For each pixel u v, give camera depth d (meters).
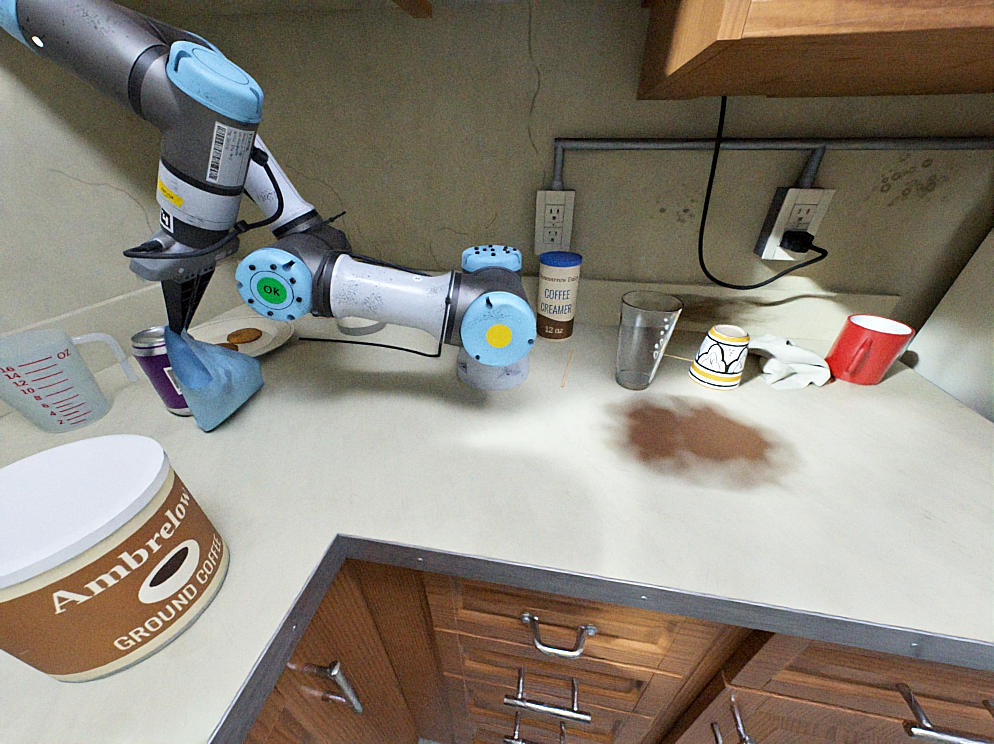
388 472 0.442
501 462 0.457
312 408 0.549
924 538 0.372
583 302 0.789
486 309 0.398
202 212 0.353
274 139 0.735
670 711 0.568
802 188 0.601
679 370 0.647
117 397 0.571
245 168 0.350
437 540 0.366
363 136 0.705
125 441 0.294
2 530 0.227
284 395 0.577
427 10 0.572
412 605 0.519
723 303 0.742
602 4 0.555
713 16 0.274
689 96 0.559
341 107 0.685
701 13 0.304
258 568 0.342
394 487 0.423
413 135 0.690
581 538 0.369
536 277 0.777
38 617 0.225
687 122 0.613
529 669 0.526
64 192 0.587
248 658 0.282
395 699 0.707
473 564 0.357
